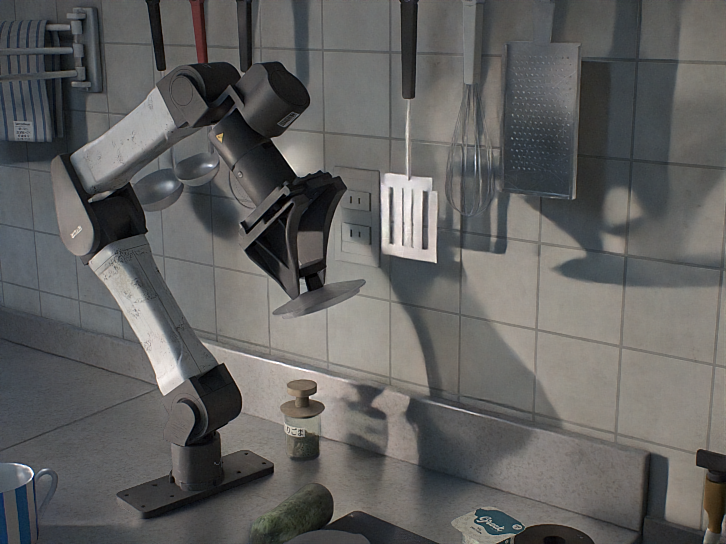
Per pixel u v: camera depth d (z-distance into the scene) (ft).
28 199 5.996
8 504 3.853
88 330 5.898
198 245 5.246
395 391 4.627
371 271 4.630
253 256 3.860
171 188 5.116
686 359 3.846
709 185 3.665
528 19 3.941
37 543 4.002
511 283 4.219
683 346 3.842
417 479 4.503
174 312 4.331
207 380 4.317
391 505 4.277
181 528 4.106
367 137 4.494
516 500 4.311
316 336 4.902
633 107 3.770
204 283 5.276
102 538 4.035
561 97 3.734
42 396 5.464
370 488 4.424
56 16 5.528
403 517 4.178
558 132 3.769
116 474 4.571
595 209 3.938
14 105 5.499
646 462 3.989
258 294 5.069
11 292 6.282
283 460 4.696
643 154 3.783
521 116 3.843
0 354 6.107
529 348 4.232
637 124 3.774
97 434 4.988
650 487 4.039
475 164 4.096
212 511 4.238
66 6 5.465
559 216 4.032
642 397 3.981
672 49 3.644
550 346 4.172
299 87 3.811
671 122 3.699
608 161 3.868
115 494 4.389
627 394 4.016
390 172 4.460
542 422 4.267
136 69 5.251
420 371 4.582
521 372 4.277
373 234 4.570
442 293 4.429
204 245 5.221
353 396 4.767
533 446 4.249
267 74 3.723
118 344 5.714
